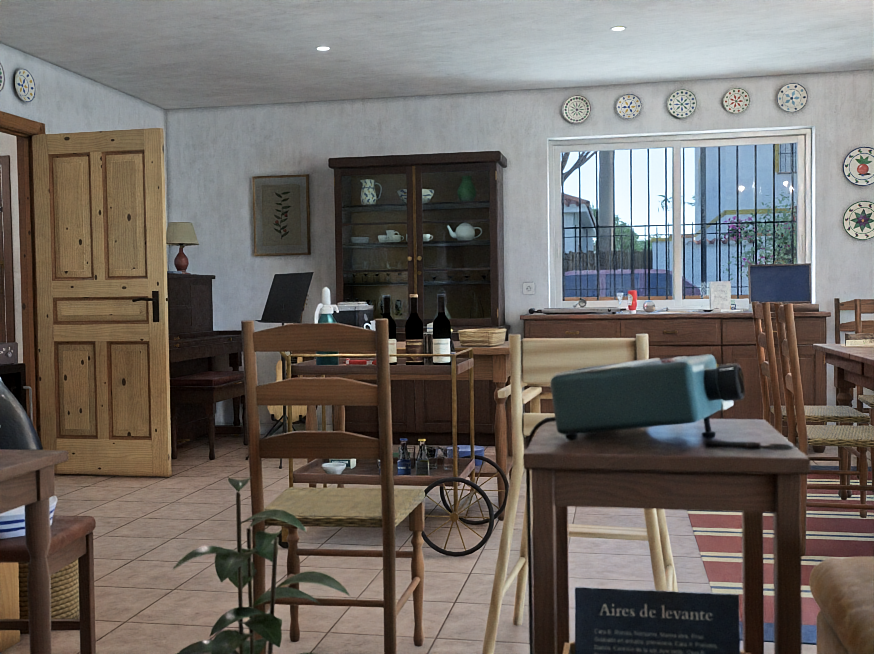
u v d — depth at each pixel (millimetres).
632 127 6690
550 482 1547
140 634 2965
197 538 4141
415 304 3907
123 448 5610
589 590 1906
